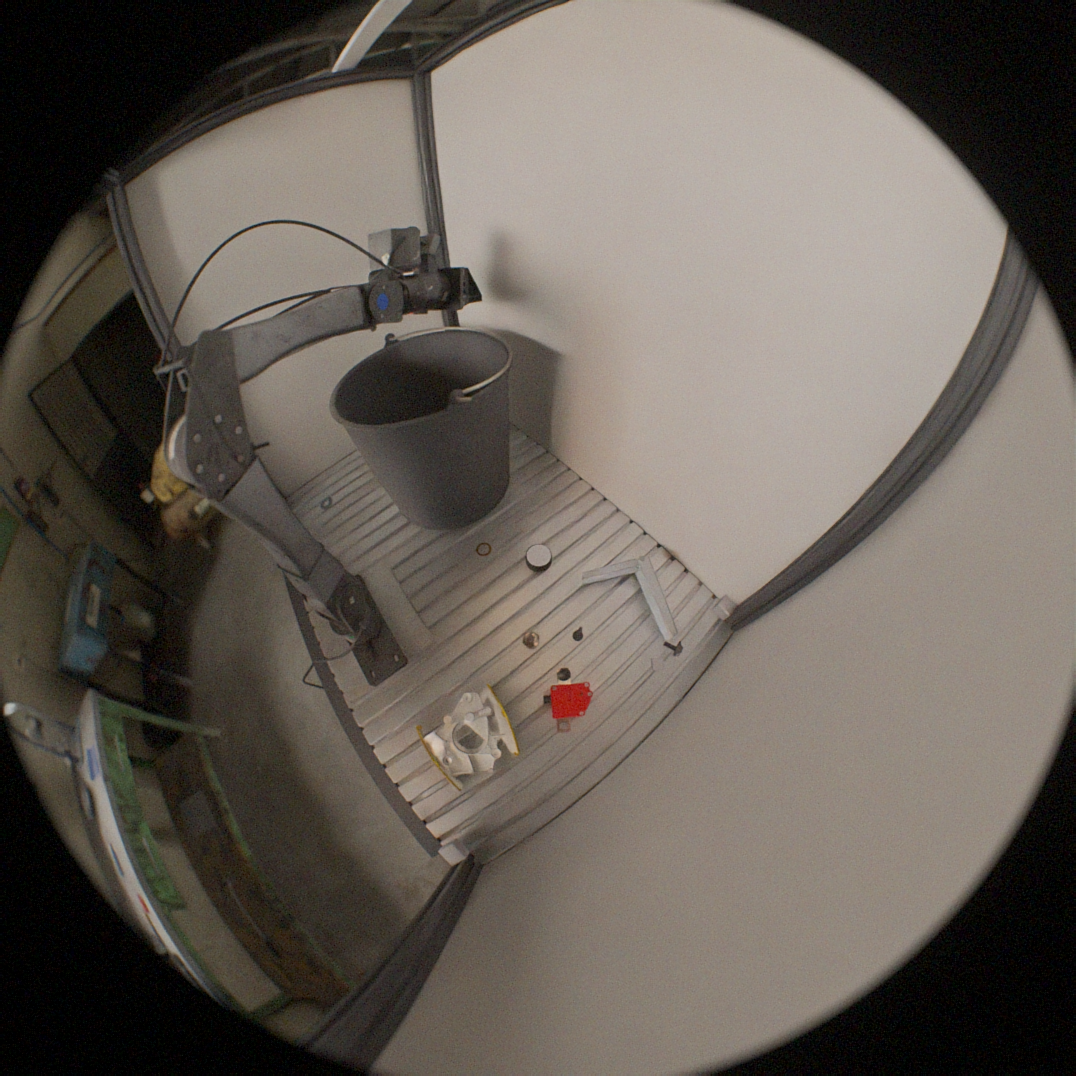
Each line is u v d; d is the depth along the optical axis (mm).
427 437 388
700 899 70
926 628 75
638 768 310
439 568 548
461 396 355
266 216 221
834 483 242
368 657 427
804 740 120
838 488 240
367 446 399
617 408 459
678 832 140
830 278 133
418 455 409
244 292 298
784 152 71
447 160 300
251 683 1138
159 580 1381
